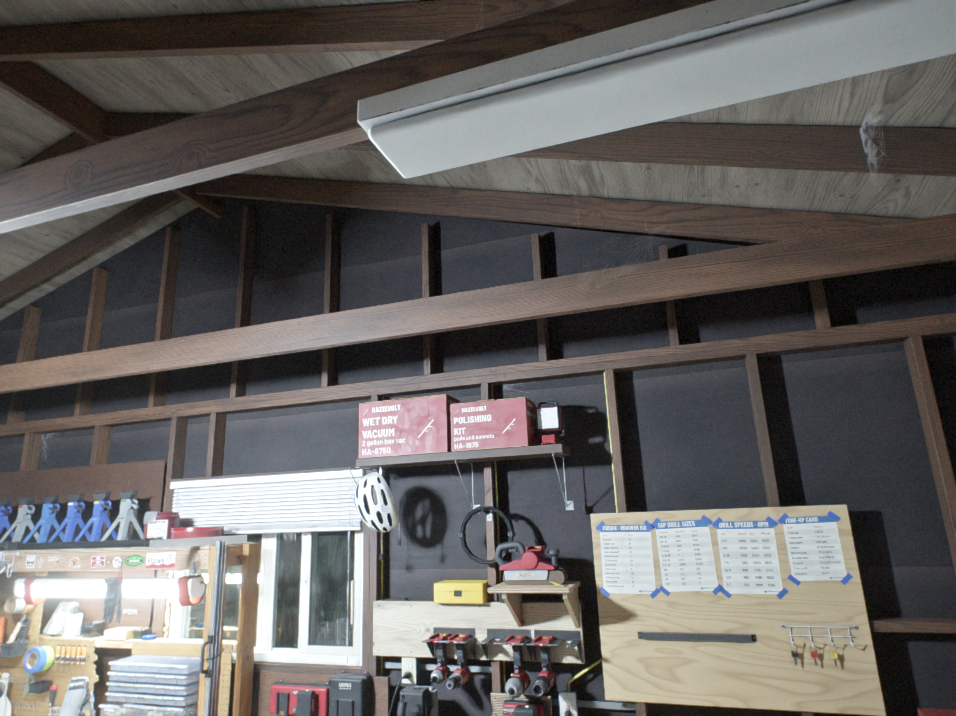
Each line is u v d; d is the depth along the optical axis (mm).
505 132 1040
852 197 2338
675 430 2719
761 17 848
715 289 2041
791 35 849
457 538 2933
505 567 2566
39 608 3405
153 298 3978
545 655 2520
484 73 973
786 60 897
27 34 2513
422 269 3246
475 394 3075
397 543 2766
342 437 3271
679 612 2456
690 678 2390
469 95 983
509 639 2585
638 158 2154
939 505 2338
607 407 2794
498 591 2468
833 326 2605
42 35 2474
